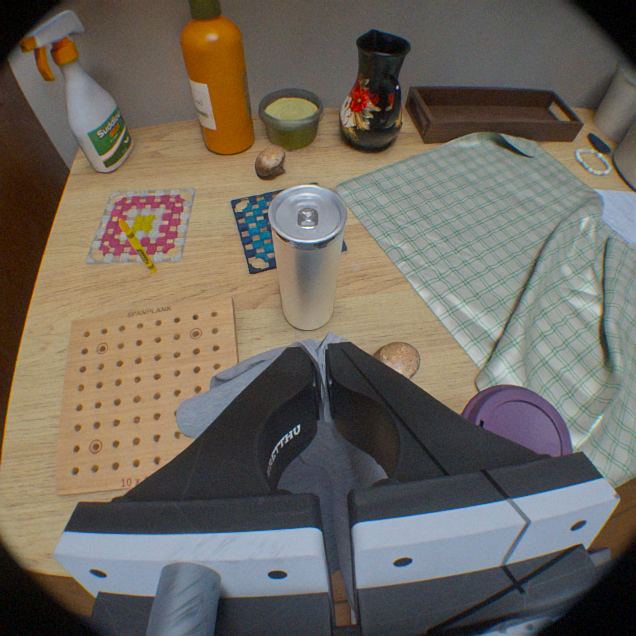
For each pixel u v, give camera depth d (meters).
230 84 0.428
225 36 0.382
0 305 0.414
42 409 0.328
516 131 0.540
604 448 0.318
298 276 0.282
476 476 0.053
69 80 0.389
